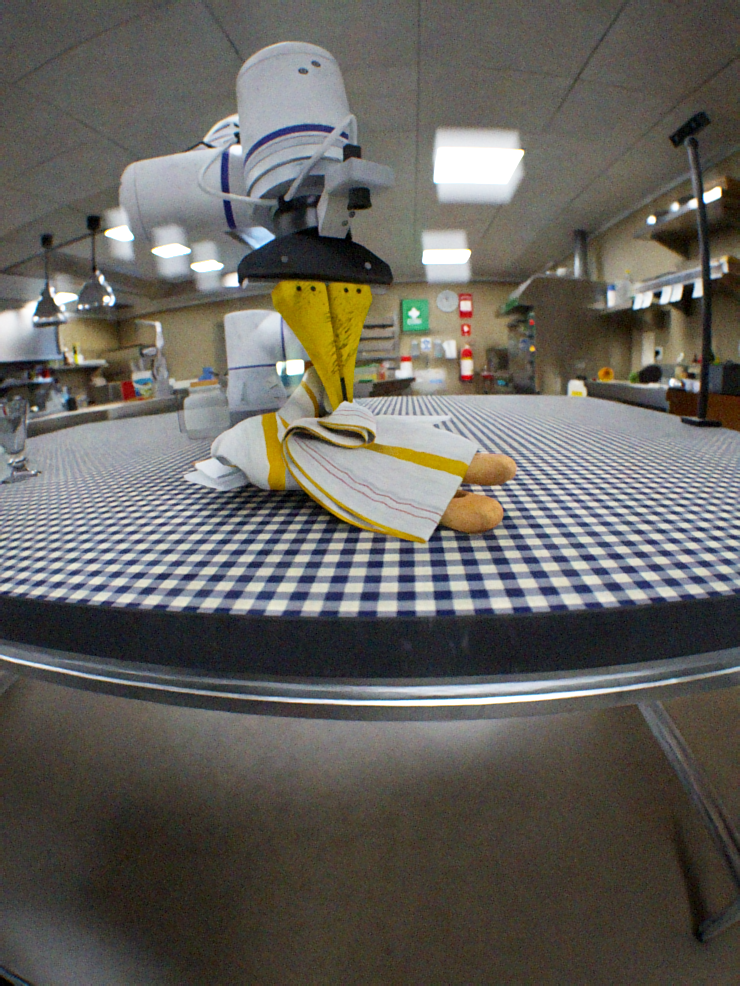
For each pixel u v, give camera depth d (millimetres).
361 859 754
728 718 974
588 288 2586
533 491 316
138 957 466
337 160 264
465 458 260
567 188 2169
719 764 833
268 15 745
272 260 274
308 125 248
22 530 278
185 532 263
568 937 527
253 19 752
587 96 1163
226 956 514
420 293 5198
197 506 316
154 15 609
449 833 808
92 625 178
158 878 661
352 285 317
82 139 1172
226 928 575
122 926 525
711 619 159
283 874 713
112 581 197
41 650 202
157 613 172
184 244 3373
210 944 534
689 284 1601
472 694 194
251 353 1186
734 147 1170
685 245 1813
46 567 212
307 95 244
